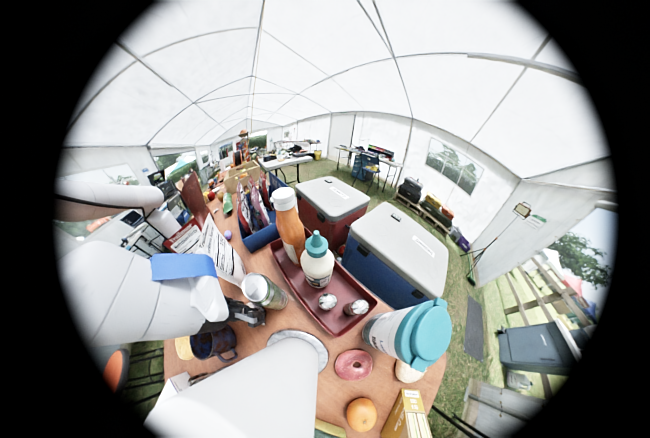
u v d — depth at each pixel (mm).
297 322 165
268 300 121
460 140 776
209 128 1262
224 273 128
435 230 1626
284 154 1478
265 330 121
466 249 1128
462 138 709
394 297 427
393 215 573
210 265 56
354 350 107
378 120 2074
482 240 818
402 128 1760
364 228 488
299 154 1238
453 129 752
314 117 3575
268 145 6317
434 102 550
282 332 127
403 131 1794
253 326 68
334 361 88
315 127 3861
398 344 51
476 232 1056
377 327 118
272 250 290
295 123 4721
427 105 726
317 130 3879
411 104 980
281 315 169
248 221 258
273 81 915
